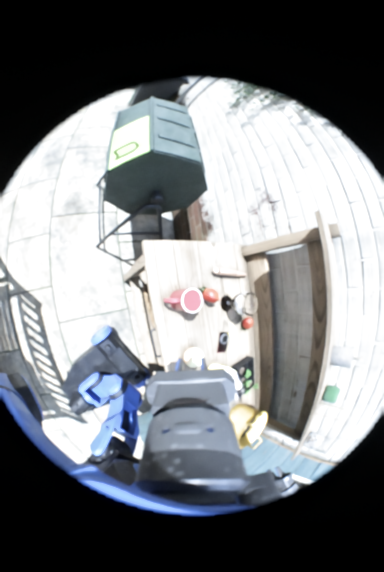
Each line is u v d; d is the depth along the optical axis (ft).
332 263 1.210
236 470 0.195
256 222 2.458
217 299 1.922
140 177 1.670
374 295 1.130
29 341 2.501
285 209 1.968
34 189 2.232
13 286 2.247
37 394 2.374
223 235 3.199
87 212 3.385
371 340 1.174
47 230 2.768
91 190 3.357
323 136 0.931
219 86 1.568
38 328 2.702
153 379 0.583
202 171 1.767
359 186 0.921
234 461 0.221
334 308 1.244
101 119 2.815
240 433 1.911
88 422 3.164
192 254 1.965
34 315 2.650
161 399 0.468
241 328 2.477
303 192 1.646
